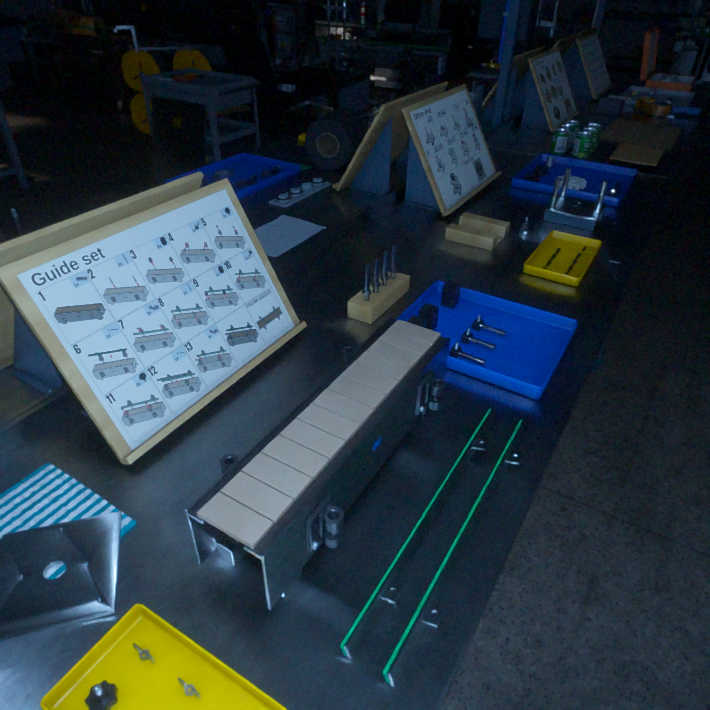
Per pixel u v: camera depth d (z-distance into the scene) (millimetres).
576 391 1032
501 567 736
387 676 603
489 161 1974
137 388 880
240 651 637
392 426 829
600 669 1448
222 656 632
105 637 623
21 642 641
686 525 1822
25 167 4635
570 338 1136
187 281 975
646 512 1862
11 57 7668
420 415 938
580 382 1054
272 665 625
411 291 1327
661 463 2045
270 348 1079
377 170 1802
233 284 1049
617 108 2847
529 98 2567
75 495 809
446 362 972
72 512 785
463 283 1364
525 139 2455
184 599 687
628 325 2813
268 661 629
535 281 1380
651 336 2735
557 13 7600
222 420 950
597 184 1974
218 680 609
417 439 922
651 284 3174
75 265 832
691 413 2275
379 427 781
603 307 1283
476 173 1883
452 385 1039
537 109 2573
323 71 5378
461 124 1848
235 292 1050
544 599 1603
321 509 674
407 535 769
